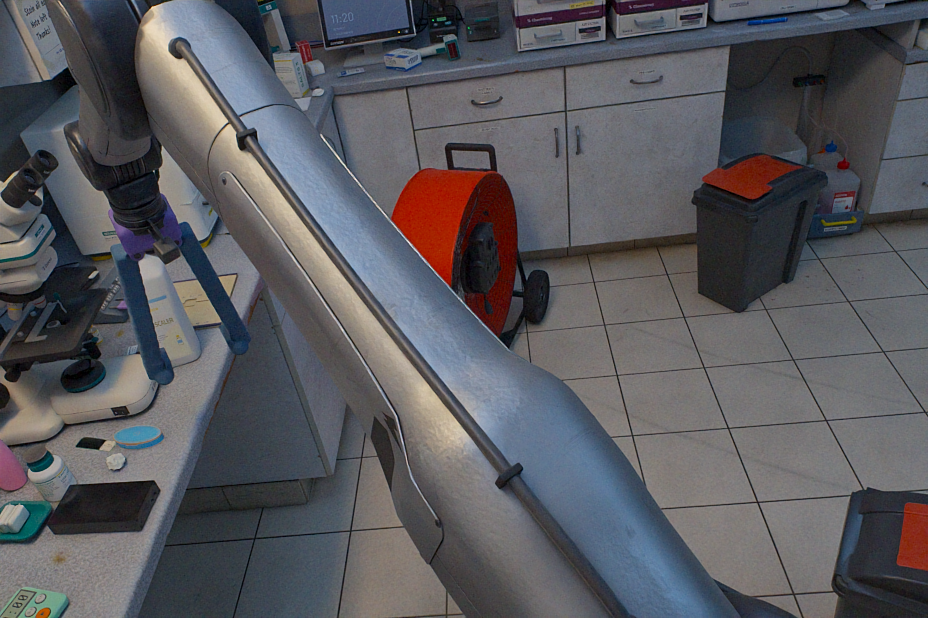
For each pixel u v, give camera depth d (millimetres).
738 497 2146
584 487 334
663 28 2591
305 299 403
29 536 1142
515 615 331
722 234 2643
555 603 321
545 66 2610
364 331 380
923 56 2587
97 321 1607
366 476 2396
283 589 2106
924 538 1422
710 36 2543
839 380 2456
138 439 1282
